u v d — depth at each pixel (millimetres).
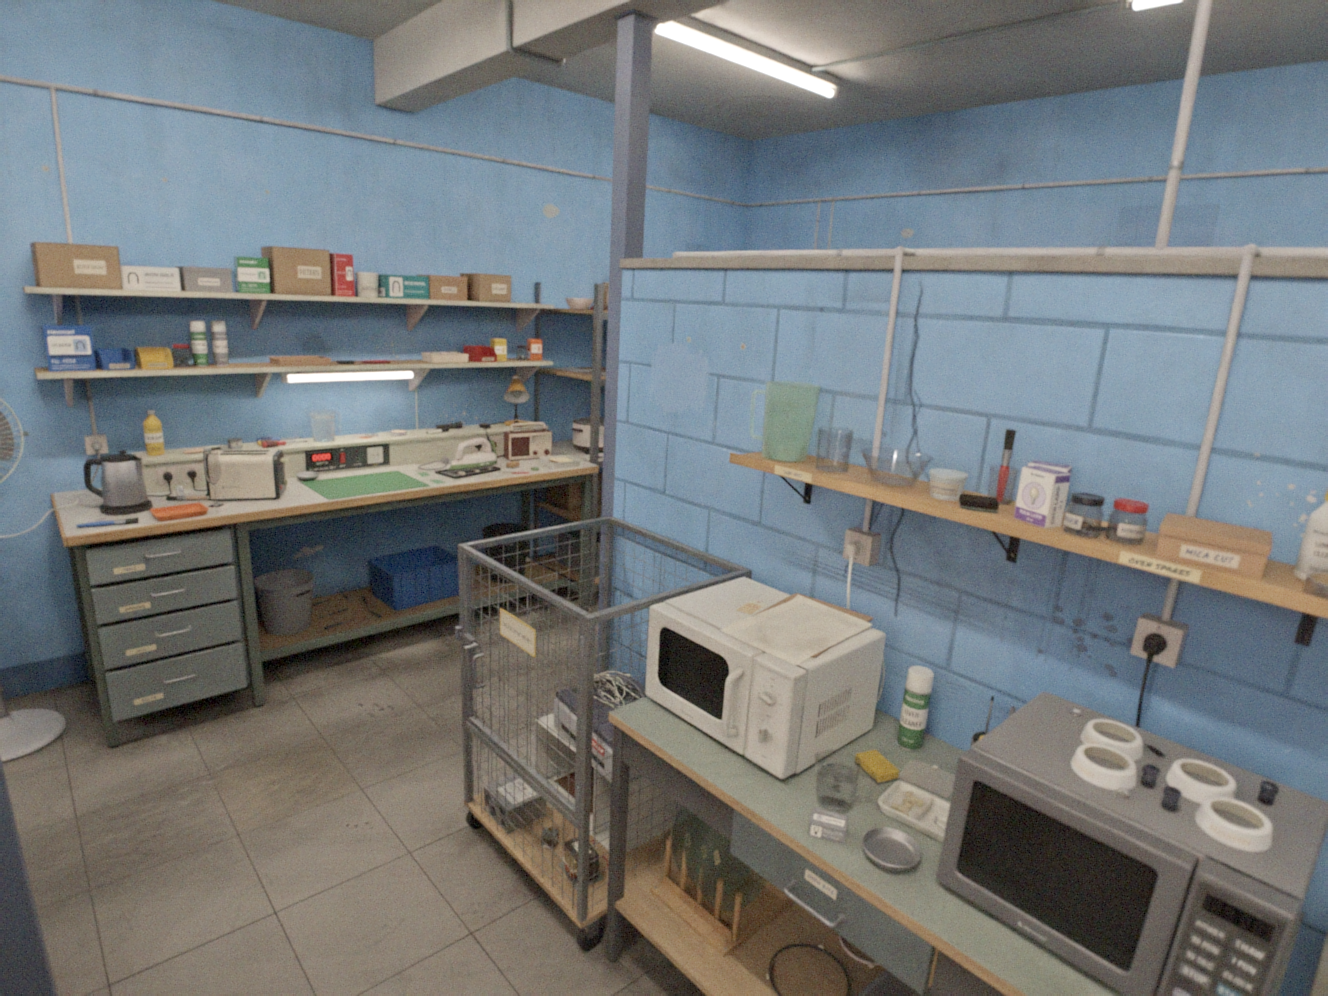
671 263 2190
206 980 1847
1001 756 1216
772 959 1757
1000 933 1189
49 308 2841
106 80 2795
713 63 3520
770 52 3290
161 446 3099
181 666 2828
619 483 2538
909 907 1237
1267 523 1227
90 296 2920
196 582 2800
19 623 2996
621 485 2531
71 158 2780
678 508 2332
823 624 1715
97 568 2572
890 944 1254
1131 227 3511
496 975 1921
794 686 1485
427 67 3047
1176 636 1314
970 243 4104
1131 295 1333
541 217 4192
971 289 1554
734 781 1553
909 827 1436
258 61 3118
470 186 3875
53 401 2915
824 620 1737
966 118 4021
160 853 2256
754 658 1553
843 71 3525
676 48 3336
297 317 3460
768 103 4166
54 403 2919
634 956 2003
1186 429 1298
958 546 1652
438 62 2974
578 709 1827
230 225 3192
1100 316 1377
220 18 2991
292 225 3357
